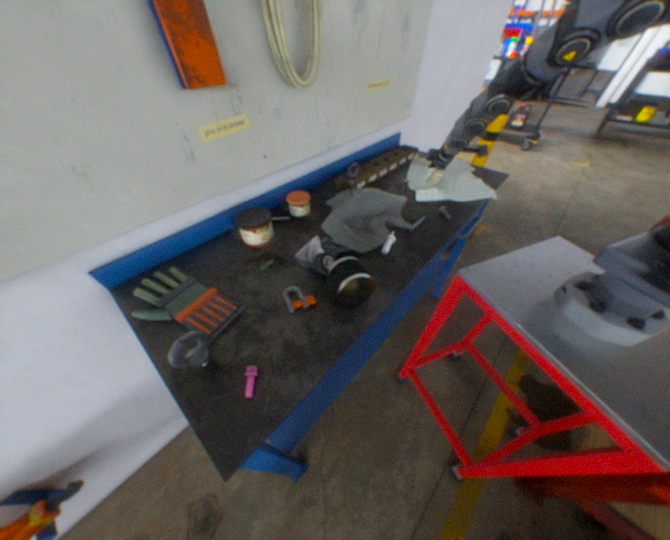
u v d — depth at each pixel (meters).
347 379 0.943
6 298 0.460
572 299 0.483
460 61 1.272
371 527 0.886
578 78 7.454
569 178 2.803
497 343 1.384
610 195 2.525
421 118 1.273
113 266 0.556
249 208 0.677
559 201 2.452
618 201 2.441
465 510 0.914
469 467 0.832
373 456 1.030
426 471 0.995
